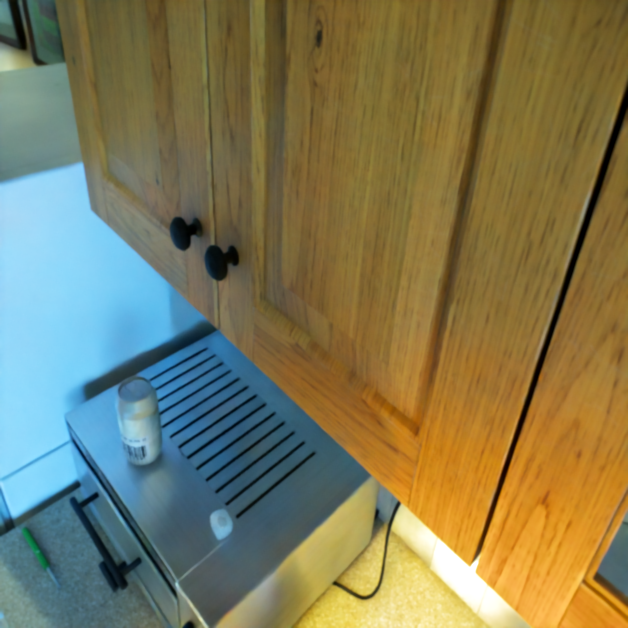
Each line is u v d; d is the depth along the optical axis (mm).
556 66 282
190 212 631
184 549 788
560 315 324
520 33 291
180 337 1178
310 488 883
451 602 974
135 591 950
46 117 1018
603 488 338
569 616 391
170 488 865
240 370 1084
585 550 362
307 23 405
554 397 344
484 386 384
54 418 1027
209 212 598
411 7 336
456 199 362
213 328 1240
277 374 597
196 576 759
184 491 862
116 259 989
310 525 832
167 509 836
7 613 908
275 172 496
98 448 915
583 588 373
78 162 875
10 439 977
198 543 797
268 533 817
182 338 1183
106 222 848
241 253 574
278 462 926
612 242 288
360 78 383
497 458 395
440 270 391
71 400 1039
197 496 857
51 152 896
